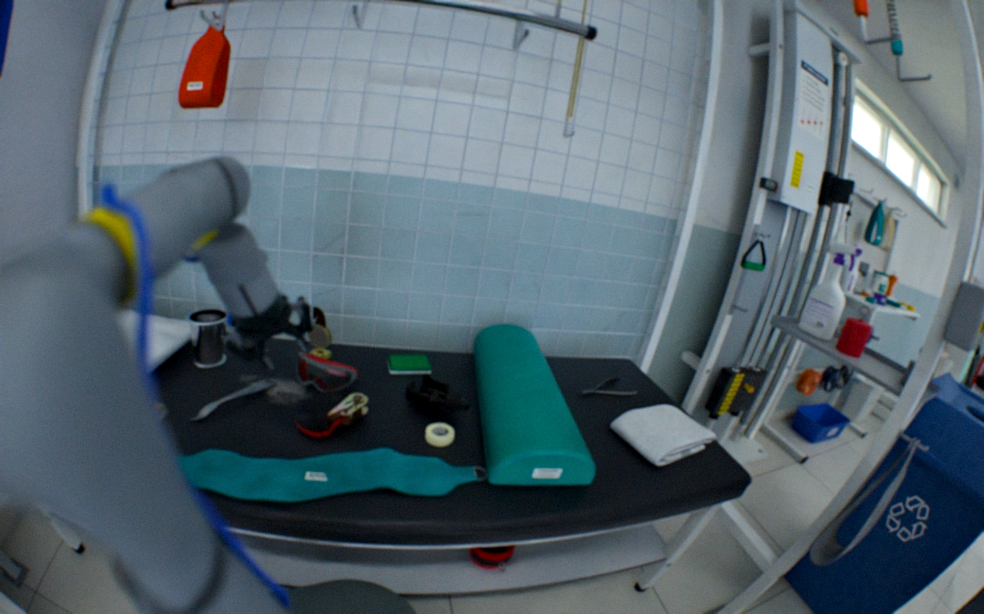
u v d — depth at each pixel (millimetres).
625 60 1064
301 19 858
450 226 1163
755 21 1057
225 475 500
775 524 1061
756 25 1064
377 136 1033
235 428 627
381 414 786
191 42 797
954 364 2461
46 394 54
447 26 948
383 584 647
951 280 362
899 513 498
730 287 1274
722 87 1142
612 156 1172
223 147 896
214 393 711
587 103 1099
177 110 868
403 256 1169
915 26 703
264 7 815
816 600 615
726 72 1123
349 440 682
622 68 1072
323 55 916
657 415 835
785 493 1237
